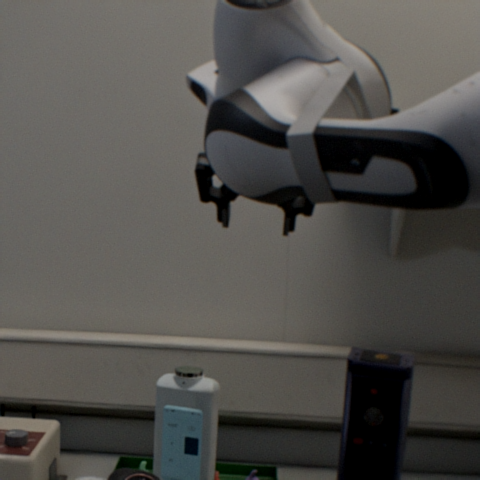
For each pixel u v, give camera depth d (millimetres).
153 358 1292
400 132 522
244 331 1305
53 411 1398
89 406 1332
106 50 1217
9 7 1221
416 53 1131
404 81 1148
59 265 1328
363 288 1252
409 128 520
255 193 670
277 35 660
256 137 625
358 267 1245
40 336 1315
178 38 1193
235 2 657
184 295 1306
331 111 641
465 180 507
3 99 1266
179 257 1291
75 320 1348
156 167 1257
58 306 1347
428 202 536
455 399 1223
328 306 1270
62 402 1338
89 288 1330
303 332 1289
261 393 1277
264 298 1285
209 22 1177
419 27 1118
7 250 1335
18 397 1348
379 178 554
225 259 1279
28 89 1255
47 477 1238
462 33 1106
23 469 1156
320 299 1270
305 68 649
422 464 1298
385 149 532
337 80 626
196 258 1287
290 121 609
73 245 1315
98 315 1340
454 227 1197
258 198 677
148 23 1194
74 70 1235
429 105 517
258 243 1263
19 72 1249
